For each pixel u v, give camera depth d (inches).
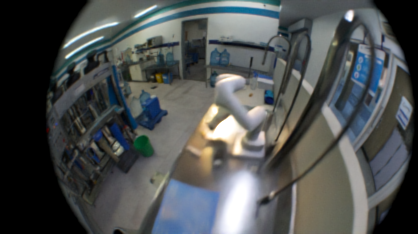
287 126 27.06
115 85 37.30
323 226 4.90
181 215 14.34
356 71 33.32
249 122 19.18
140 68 124.92
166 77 126.51
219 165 23.58
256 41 99.18
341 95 116.52
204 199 17.88
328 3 28.32
